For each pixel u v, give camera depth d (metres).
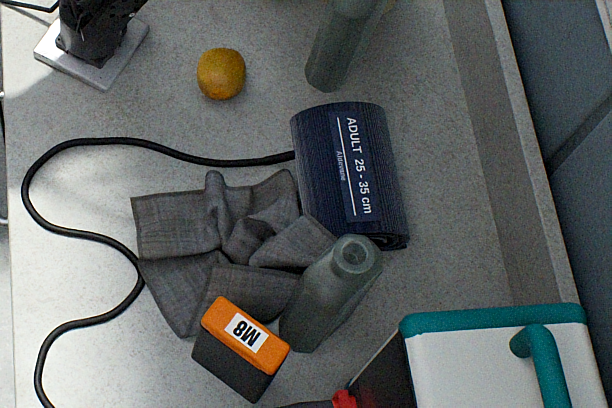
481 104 1.061
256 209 1.050
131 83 1.108
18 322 1.002
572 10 0.924
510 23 1.053
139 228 1.040
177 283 1.017
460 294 1.018
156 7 1.146
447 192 1.061
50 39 1.115
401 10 1.148
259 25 1.138
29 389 0.977
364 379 0.891
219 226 1.019
